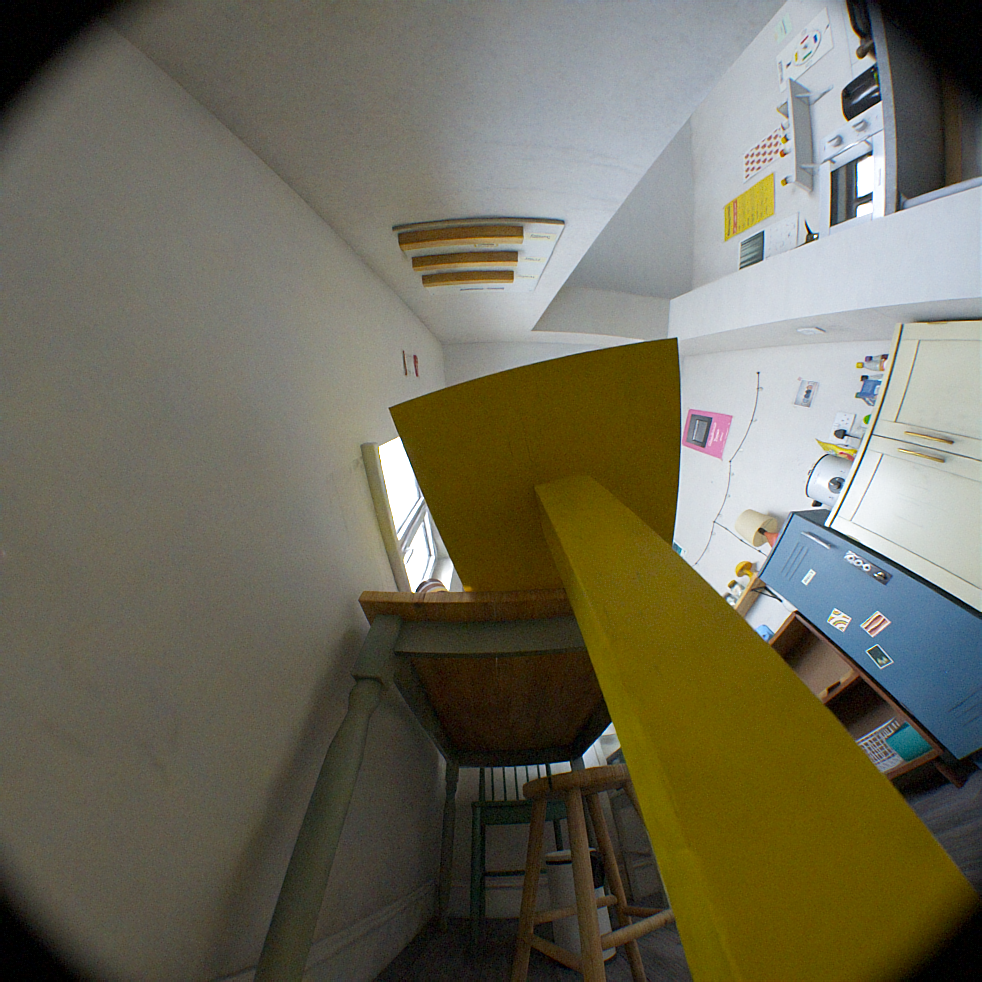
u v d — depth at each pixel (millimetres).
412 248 434
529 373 343
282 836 180
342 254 407
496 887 566
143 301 110
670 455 399
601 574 203
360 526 575
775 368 968
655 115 139
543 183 290
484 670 610
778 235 698
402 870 422
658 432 381
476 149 221
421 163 239
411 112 154
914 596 314
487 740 917
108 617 99
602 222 380
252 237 200
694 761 74
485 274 617
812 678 731
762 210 712
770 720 72
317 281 351
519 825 805
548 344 1683
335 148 183
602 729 711
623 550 220
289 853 175
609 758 904
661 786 75
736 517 1354
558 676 639
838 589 558
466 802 906
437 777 943
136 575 127
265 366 276
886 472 411
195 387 181
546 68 106
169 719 123
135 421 126
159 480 152
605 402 361
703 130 752
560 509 324
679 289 1449
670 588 166
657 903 385
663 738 88
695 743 80
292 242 269
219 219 149
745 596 1139
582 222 389
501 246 486
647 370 338
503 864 654
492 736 889
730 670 101
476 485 420
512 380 347
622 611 164
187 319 156
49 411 62
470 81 122
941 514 261
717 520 1523
